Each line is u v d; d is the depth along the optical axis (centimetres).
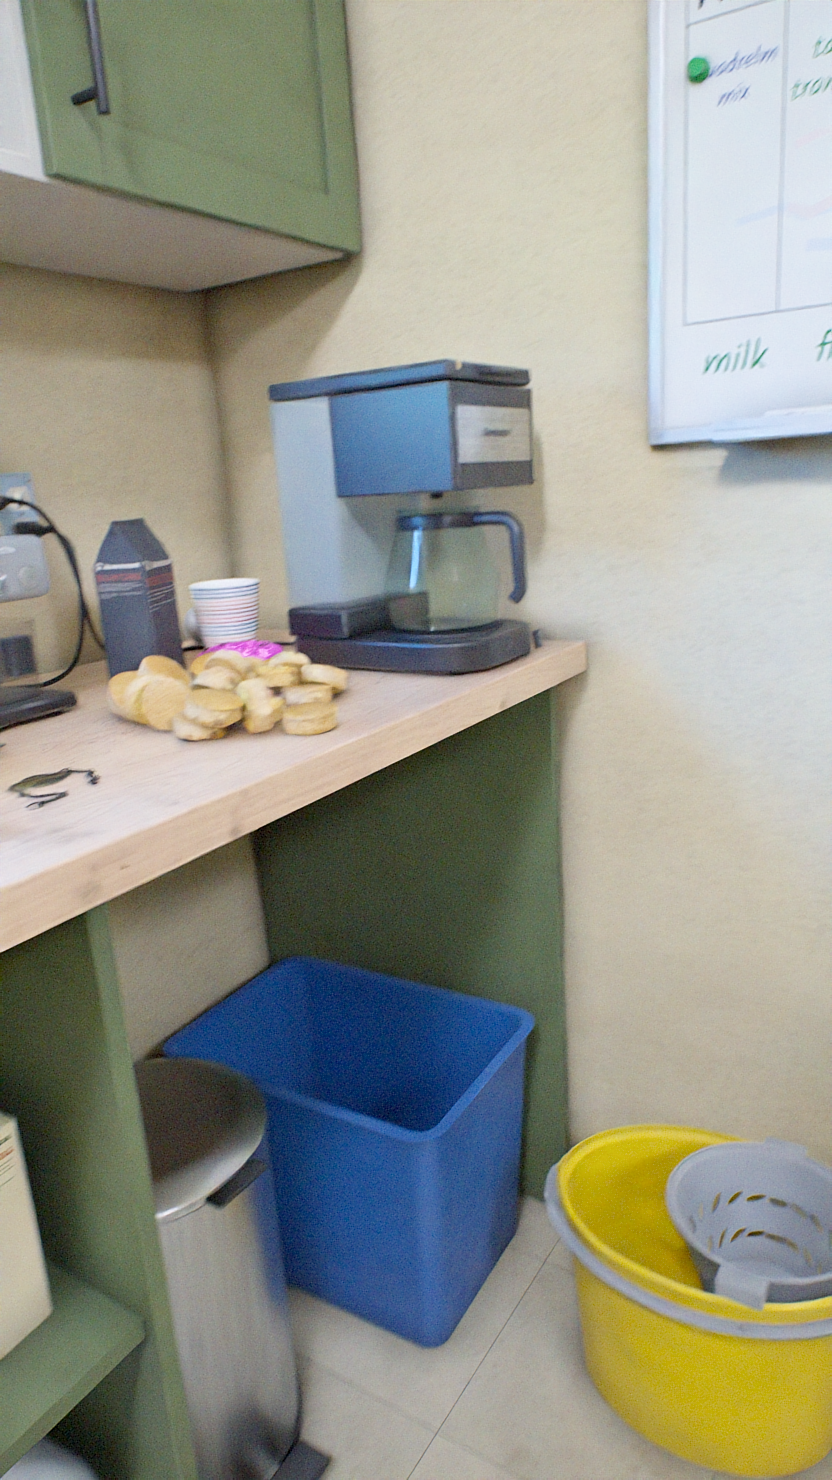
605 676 129.6
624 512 122.6
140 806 70.8
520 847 139.4
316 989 162.2
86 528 135.9
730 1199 128.3
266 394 148.5
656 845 131.8
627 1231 132.3
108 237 113.8
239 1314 104.4
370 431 106.8
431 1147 118.4
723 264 108.1
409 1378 125.4
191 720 87.5
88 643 137.9
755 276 106.6
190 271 133.6
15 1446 68.7
